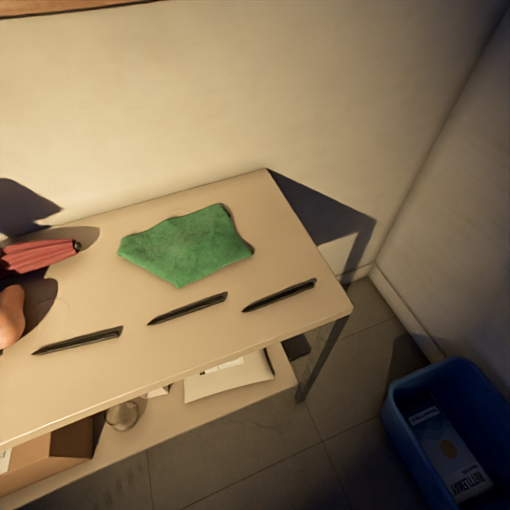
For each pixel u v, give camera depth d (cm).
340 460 101.5
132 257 55.1
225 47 49.9
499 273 81.9
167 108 53.9
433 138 86.9
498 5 62.8
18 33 40.3
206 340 46.8
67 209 61.9
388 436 105.1
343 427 107.2
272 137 66.7
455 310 100.4
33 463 70.3
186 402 94.3
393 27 57.8
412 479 98.1
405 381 91.7
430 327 114.7
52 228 62.7
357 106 68.6
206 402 95.8
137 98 50.9
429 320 114.1
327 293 50.9
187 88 52.6
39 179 55.3
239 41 49.9
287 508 94.8
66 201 60.5
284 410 111.3
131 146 56.8
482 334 93.2
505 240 77.7
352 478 98.6
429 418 106.8
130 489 99.2
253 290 51.8
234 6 46.1
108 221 63.2
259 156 69.4
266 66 54.6
